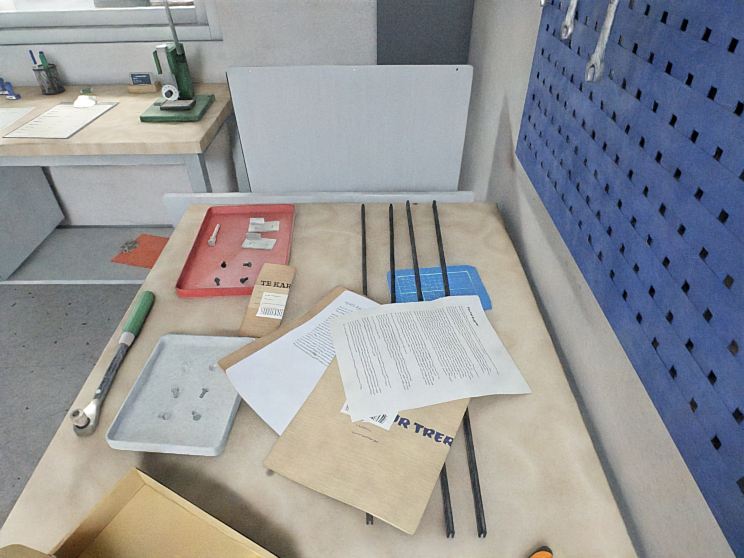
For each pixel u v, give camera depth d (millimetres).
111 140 1456
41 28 1831
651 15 481
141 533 547
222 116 1663
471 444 618
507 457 623
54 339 1966
